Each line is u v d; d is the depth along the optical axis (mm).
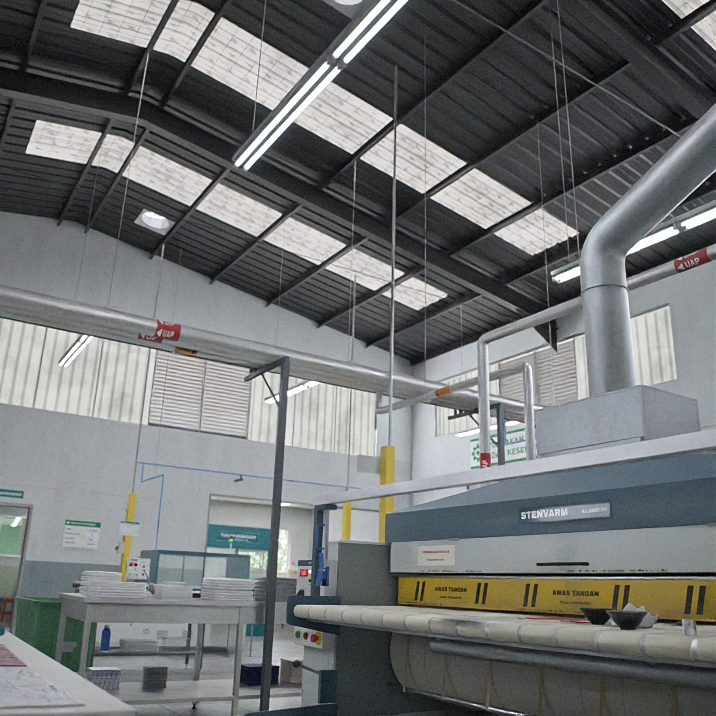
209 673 7981
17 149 10571
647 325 11720
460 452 14822
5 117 9743
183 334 5725
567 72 8110
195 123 10015
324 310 15045
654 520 2613
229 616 5329
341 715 3614
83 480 12156
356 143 9889
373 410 16030
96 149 10582
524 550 3122
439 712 3785
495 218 11063
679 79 7659
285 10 7926
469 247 11901
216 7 8029
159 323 5630
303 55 8519
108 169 11454
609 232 3450
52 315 5357
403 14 7730
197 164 10959
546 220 10847
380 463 6543
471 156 9764
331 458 15019
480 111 8929
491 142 9470
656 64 7440
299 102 4091
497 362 14467
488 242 11669
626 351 3333
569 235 11113
